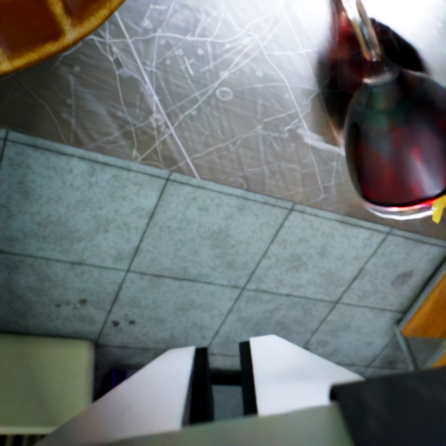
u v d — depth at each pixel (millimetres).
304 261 1570
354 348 1954
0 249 1250
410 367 1804
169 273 1451
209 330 1656
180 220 1342
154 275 1440
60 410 1360
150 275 1436
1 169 1121
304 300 1689
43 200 1197
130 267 1398
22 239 1249
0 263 1276
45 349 1446
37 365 1406
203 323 1626
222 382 1816
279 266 1554
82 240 1299
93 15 197
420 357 2132
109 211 1265
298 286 1637
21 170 1135
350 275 1672
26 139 1094
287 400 76
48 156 1131
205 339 1680
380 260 1664
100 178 1201
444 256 1742
